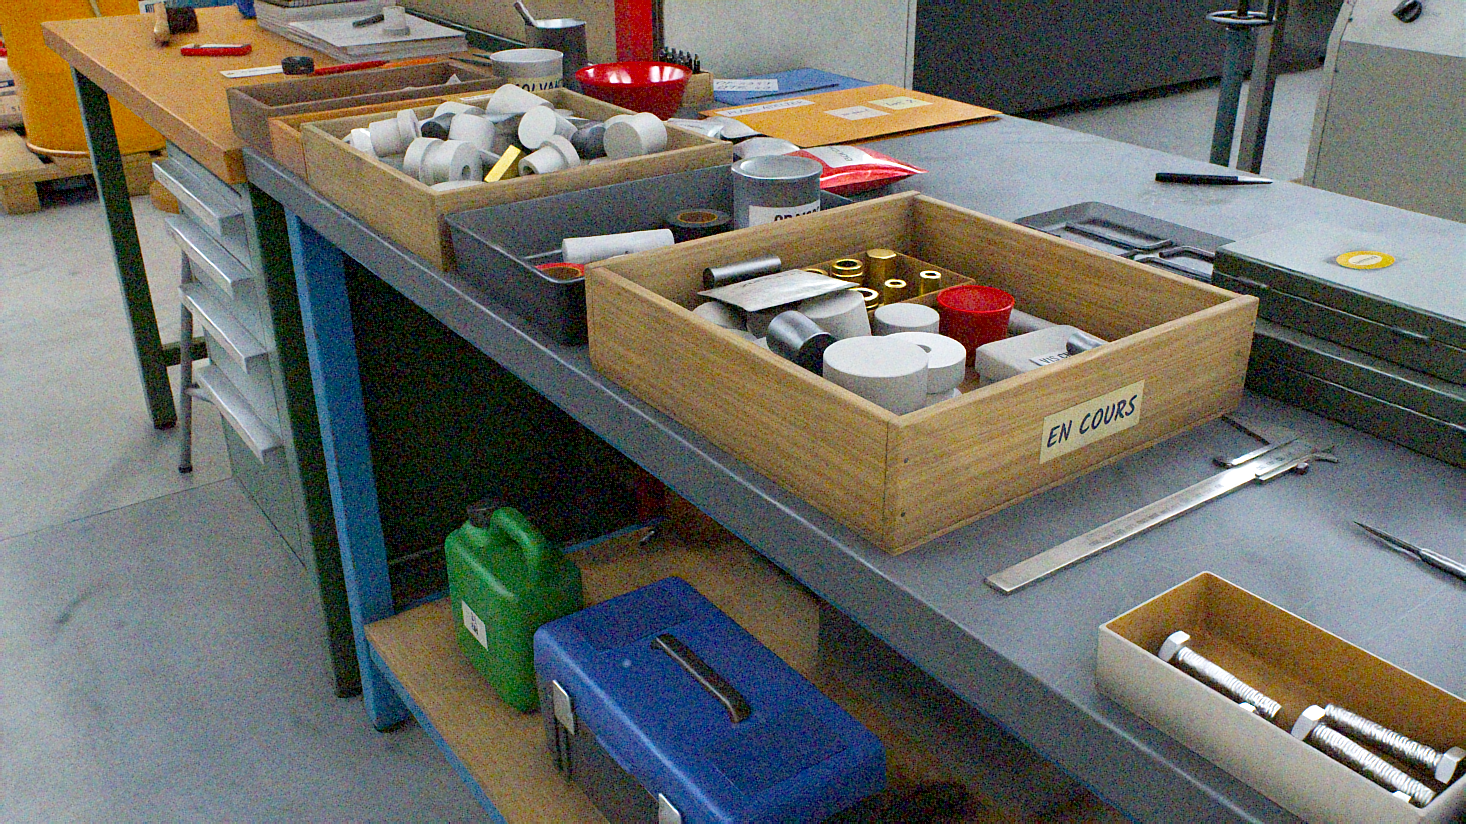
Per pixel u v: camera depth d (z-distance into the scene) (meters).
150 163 4.491
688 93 1.728
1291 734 0.542
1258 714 0.547
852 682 1.636
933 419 0.673
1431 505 0.743
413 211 1.143
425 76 1.708
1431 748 0.542
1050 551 0.692
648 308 0.838
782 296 0.850
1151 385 0.786
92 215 4.293
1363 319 0.826
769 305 0.837
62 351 3.217
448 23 2.304
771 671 1.391
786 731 1.297
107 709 1.937
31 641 2.096
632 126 1.208
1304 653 0.581
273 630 2.120
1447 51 2.393
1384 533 0.705
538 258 1.150
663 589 1.534
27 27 4.250
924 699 1.515
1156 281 0.878
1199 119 5.493
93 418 2.862
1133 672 0.566
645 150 1.217
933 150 1.511
